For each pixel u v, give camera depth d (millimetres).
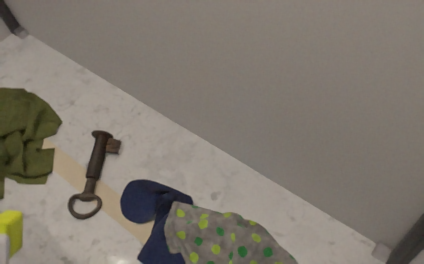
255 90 486
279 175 614
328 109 423
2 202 682
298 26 365
